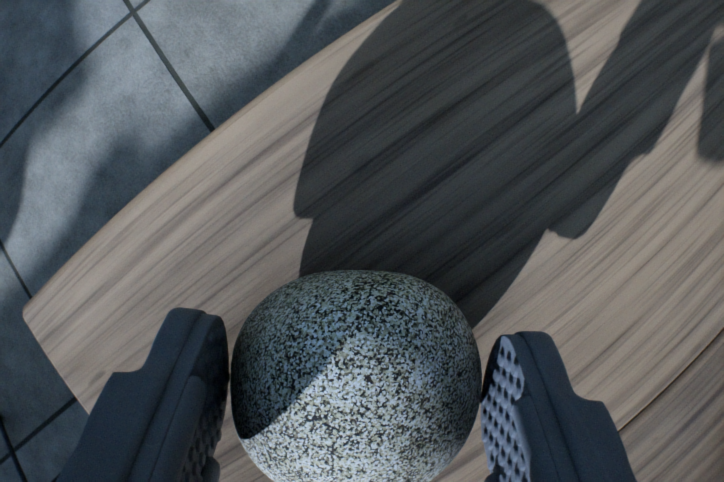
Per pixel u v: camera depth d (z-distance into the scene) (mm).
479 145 135
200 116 740
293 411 86
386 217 135
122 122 737
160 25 727
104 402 71
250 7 729
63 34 721
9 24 714
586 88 134
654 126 135
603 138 135
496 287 137
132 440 65
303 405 85
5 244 745
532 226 136
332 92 133
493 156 135
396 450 87
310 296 95
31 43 720
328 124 133
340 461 86
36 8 714
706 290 140
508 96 134
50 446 775
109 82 731
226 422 139
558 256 137
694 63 134
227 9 728
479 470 142
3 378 763
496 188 135
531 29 132
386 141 134
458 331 97
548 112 134
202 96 738
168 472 63
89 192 744
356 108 133
